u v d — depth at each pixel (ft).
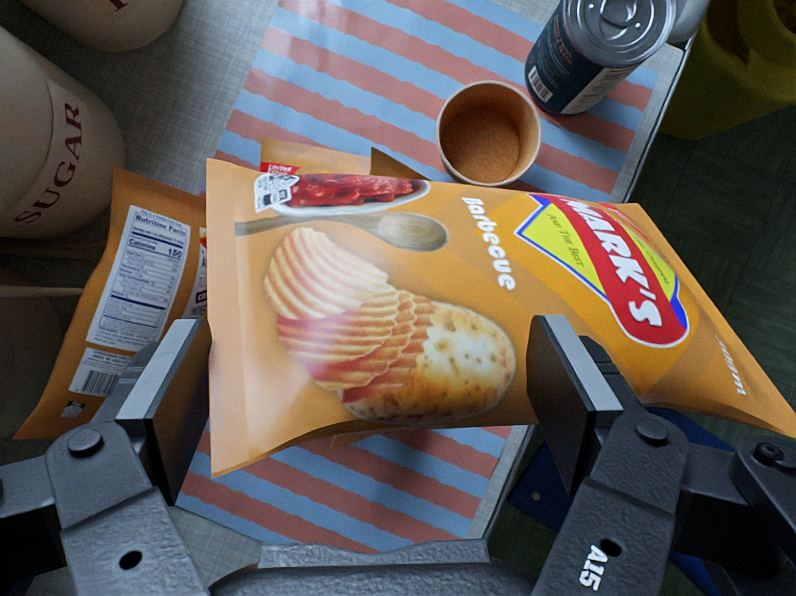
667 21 1.062
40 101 1.036
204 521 1.396
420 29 1.389
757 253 4.333
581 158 1.387
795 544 0.244
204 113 1.394
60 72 1.190
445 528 1.391
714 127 3.882
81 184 1.217
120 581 0.204
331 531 1.392
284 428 0.390
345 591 0.221
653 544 0.218
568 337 0.390
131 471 0.273
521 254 0.499
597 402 0.326
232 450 0.375
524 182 1.388
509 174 1.367
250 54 1.394
